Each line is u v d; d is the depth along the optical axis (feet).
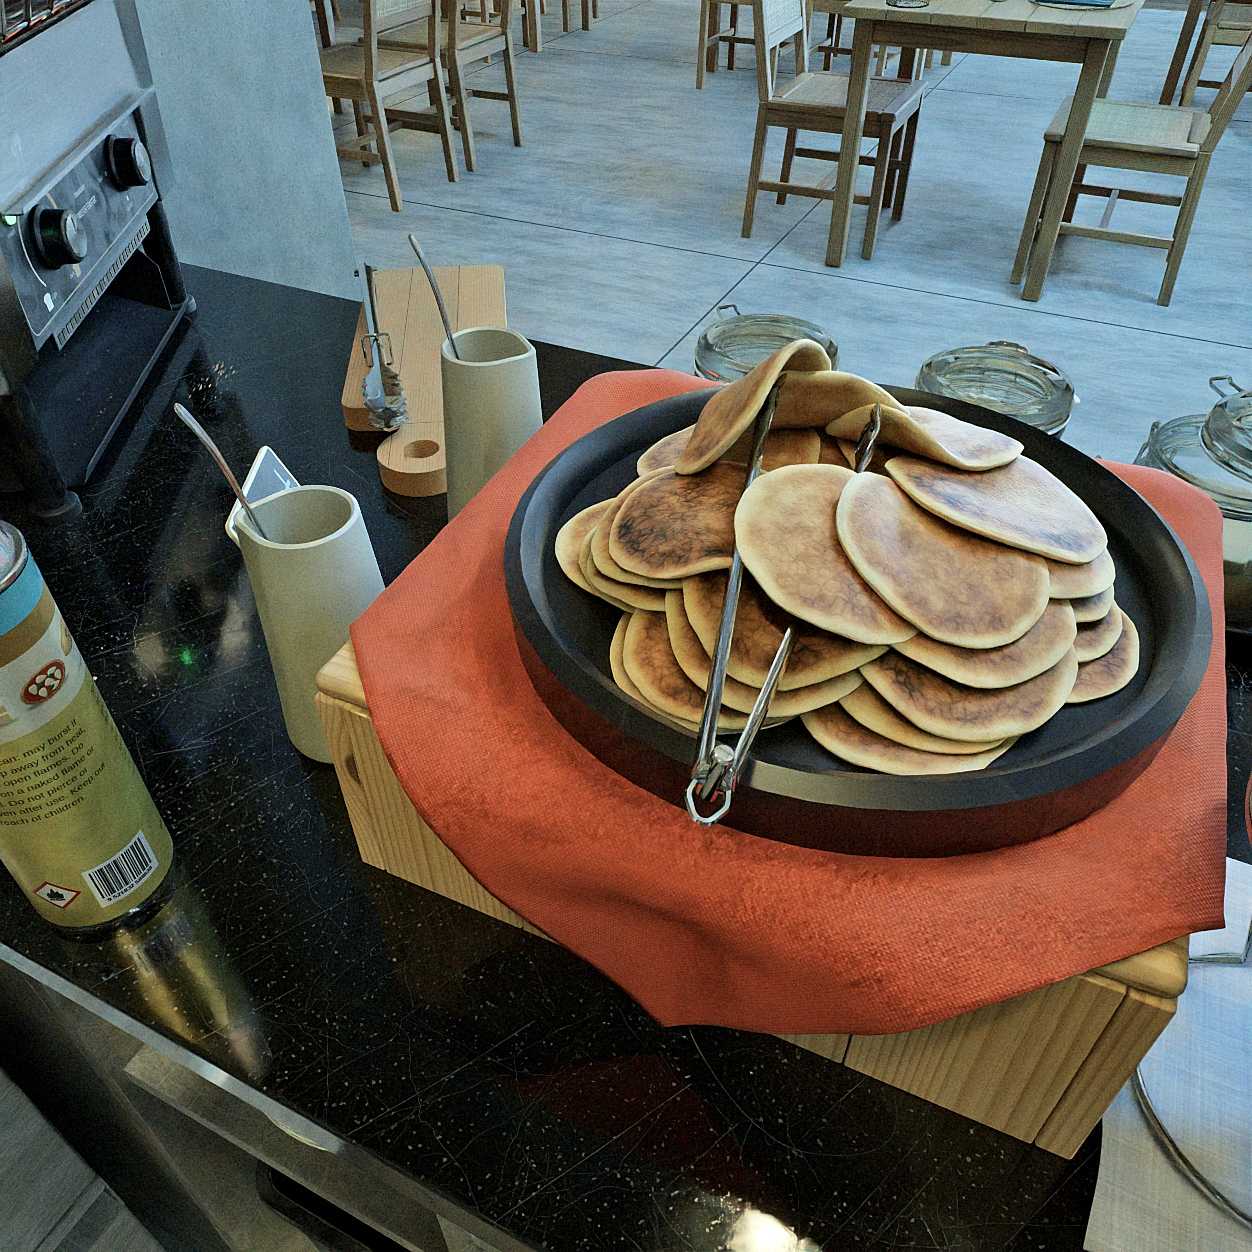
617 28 20.267
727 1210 1.191
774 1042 1.345
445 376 1.928
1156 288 10.389
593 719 1.123
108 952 1.455
